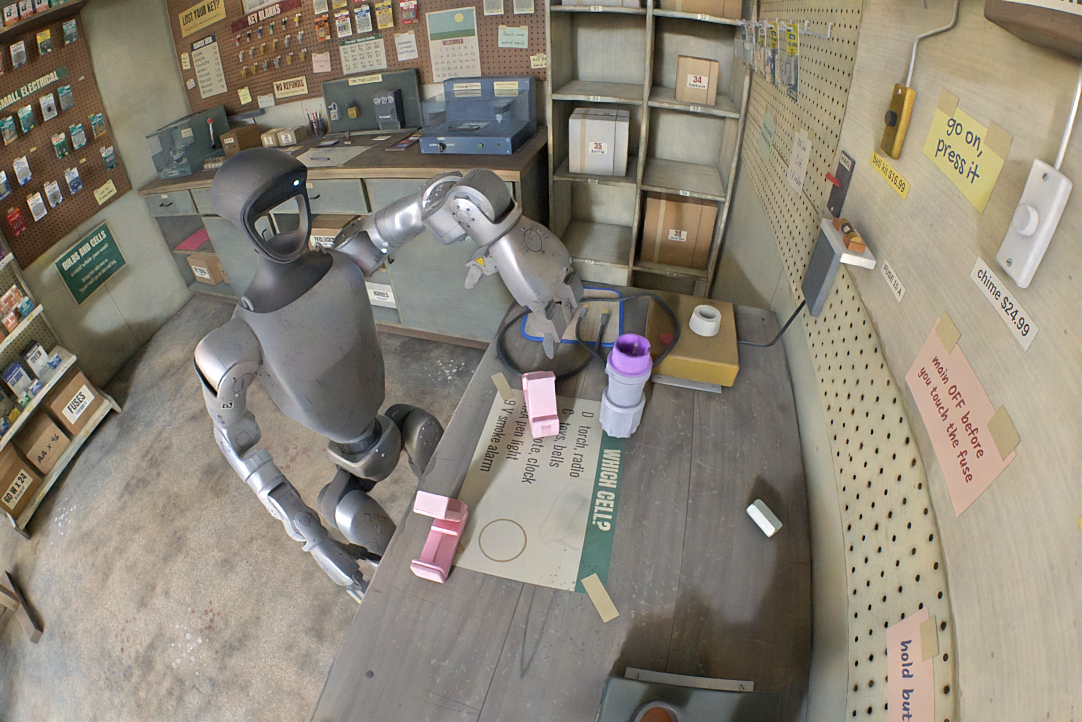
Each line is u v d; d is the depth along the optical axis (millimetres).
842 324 495
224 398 493
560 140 1632
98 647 887
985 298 205
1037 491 129
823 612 387
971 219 220
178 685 889
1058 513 107
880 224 377
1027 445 146
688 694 334
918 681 179
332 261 601
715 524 516
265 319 513
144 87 1782
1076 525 91
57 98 1214
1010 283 177
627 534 517
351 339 622
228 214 434
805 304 644
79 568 1111
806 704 324
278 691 960
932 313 275
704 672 377
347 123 1986
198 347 478
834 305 527
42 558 1081
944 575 204
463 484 581
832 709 281
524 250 440
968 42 180
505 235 435
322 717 340
